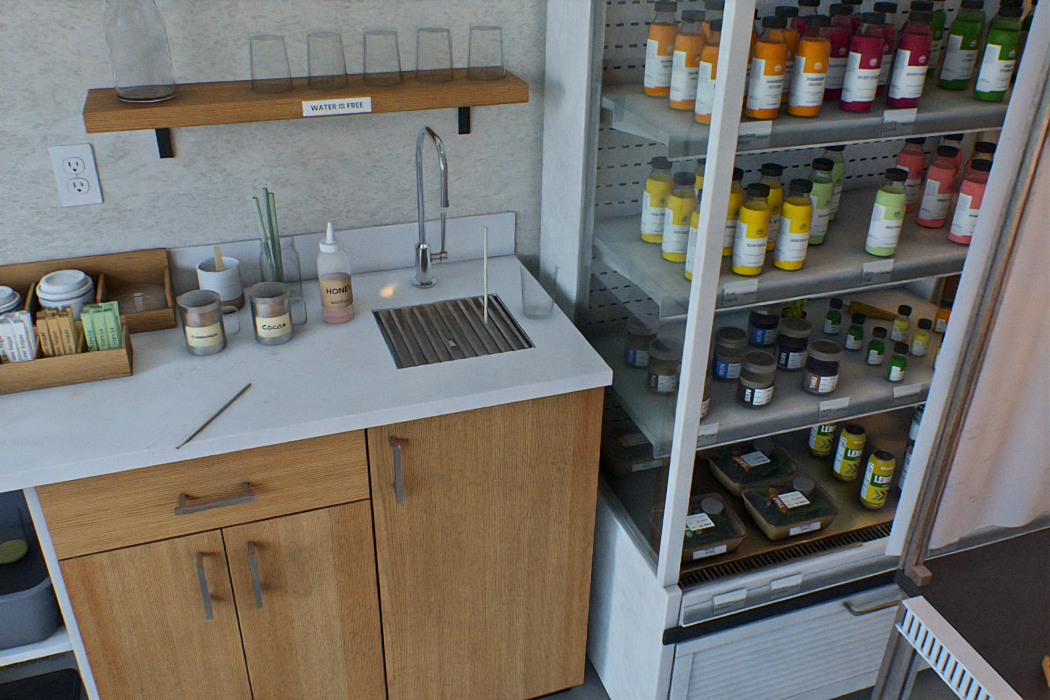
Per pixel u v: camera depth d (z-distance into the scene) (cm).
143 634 154.6
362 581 165.7
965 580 116.0
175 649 158.4
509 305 181.5
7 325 148.1
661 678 177.2
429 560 168.8
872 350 193.3
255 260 184.2
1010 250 95.1
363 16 170.9
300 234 185.7
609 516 187.5
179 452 138.6
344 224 188.8
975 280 100.7
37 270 169.0
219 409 145.7
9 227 167.2
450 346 166.7
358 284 188.6
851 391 185.9
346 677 175.6
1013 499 123.2
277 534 154.4
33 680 192.4
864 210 198.7
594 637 207.8
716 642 177.8
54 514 138.6
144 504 143.0
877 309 214.0
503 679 191.5
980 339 99.6
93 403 147.5
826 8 186.5
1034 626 109.4
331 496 154.5
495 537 171.8
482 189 195.7
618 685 197.5
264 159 177.1
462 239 197.7
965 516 121.6
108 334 153.6
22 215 167.0
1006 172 94.8
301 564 159.1
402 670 180.0
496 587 178.1
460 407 152.5
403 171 187.8
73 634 152.2
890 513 197.3
